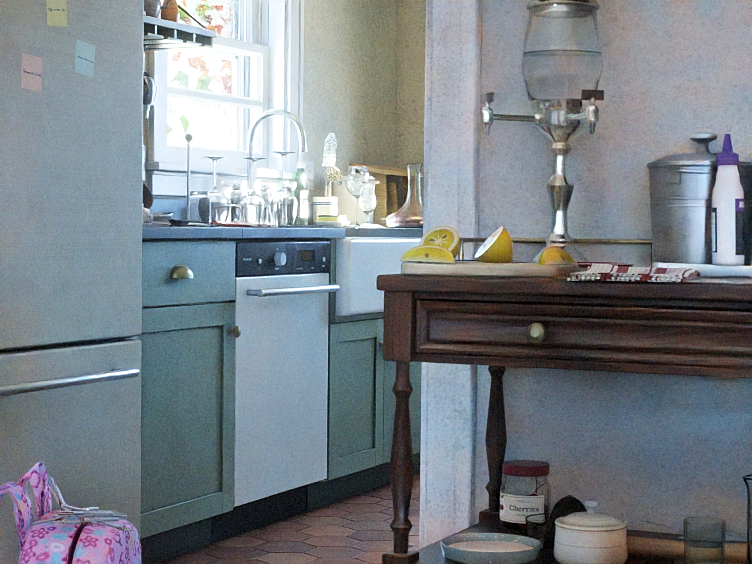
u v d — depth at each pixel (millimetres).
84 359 3765
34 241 3581
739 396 2416
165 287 4291
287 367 4934
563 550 2139
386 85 7028
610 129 2488
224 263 4569
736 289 1976
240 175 5832
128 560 2734
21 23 3520
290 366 4952
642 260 2472
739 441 2418
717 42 2415
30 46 3550
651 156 2462
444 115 2586
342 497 5475
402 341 2176
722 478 2430
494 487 2523
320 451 5152
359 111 6788
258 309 4760
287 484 4953
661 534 2422
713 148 2422
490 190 2572
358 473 5585
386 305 2185
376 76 6933
